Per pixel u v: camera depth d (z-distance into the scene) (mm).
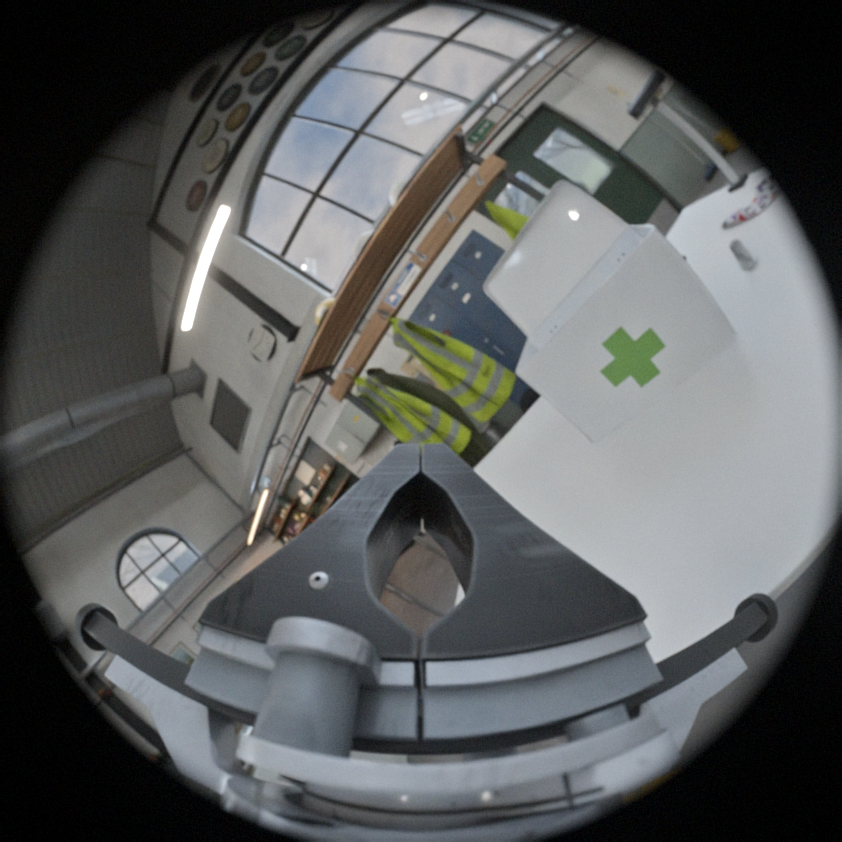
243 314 3685
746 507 135
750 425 164
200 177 2876
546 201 435
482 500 71
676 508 215
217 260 3438
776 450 124
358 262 1069
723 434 197
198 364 4299
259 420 4336
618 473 341
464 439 1329
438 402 1430
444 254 2823
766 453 134
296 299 3412
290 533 5231
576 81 1428
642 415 358
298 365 3378
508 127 2005
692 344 263
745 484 146
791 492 95
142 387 3150
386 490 77
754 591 90
